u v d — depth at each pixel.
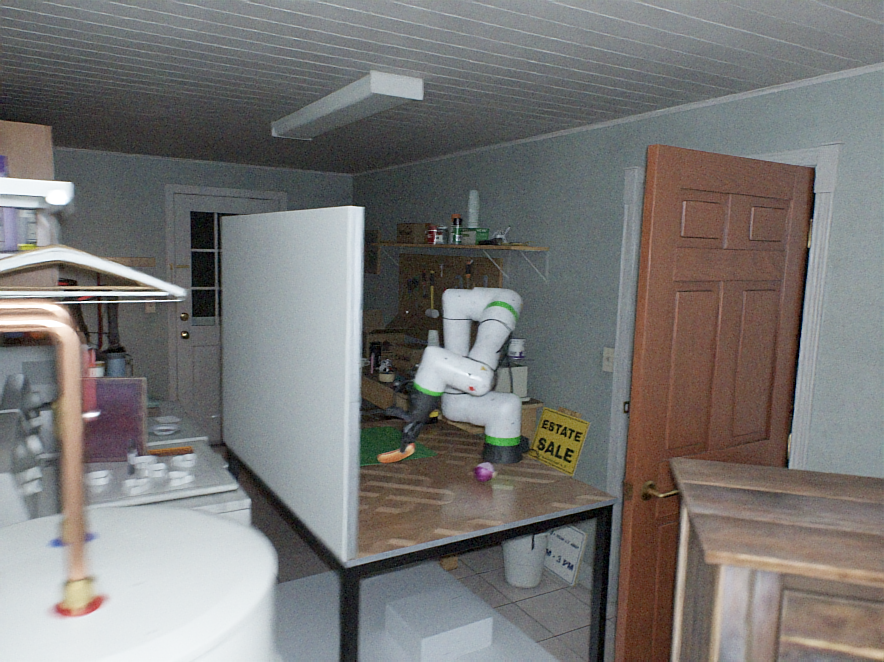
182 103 3.082
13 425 2.124
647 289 1.960
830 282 2.316
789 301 2.357
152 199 5.111
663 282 1.993
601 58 2.157
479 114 3.097
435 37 1.991
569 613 3.163
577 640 2.949
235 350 2.494
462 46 2.070
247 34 2.025
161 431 2.676
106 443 2.226
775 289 2.323
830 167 2.283
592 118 3.118
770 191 2.220
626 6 1.703
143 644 0.754
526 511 2.059
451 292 2.475
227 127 3.680
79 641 0.755
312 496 1.870
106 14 1.901
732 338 2.208
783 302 2.339
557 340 3.560
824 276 2.319
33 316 0.758
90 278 4.973
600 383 3.292
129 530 1.036
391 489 2.208
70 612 0.806
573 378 3.461
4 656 0.727
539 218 3.656
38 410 2.903
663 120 2.907
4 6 1.877
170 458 2.293
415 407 2.132
